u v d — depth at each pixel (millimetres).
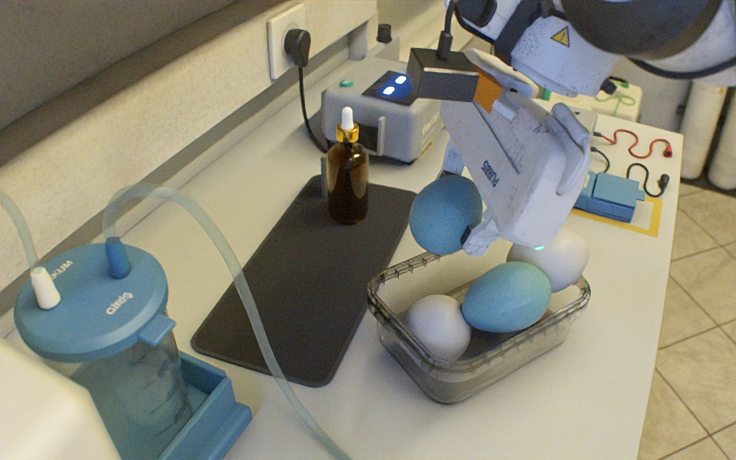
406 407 552
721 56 318
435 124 877
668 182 849
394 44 1002
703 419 1575
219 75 743
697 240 2202
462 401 558
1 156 504
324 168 774
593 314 645
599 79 429
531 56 421
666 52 297
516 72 519
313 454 512
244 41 768
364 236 739
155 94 649
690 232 2240
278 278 680
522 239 425
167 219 767
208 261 705
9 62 535
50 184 549
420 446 520
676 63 324
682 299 1954
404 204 791
